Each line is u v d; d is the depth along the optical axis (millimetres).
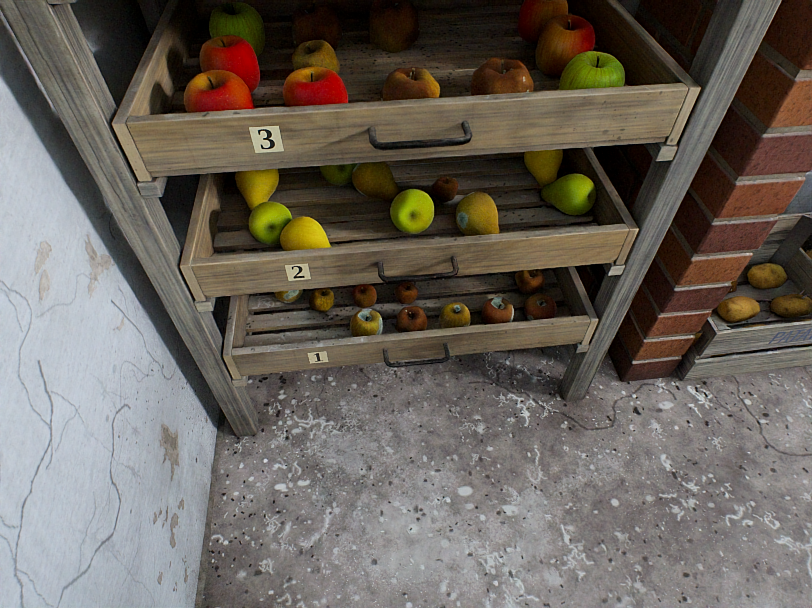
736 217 771
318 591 850
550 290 987
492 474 977
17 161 497
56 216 552
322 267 699
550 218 816
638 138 606
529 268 755
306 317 945
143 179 566
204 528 908
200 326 761
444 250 702
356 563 877
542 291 986
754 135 672
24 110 515
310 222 723
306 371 1123
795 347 1152
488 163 910
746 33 521
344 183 856
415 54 739
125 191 575
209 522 917
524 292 966
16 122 501
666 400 1076
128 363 683
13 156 492
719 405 1068
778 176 720
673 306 915
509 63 605
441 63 722
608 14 718
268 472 978
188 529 835
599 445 1013
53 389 521
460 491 957
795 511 933
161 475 752
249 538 902
